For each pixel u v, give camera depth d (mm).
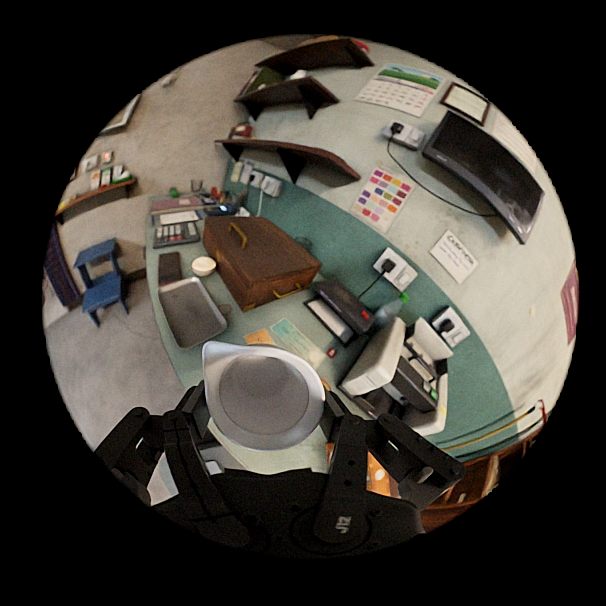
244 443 60
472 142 116
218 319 343
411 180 354
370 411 312
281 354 84
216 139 624
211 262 412
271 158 645
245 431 70
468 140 122
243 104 449
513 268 212
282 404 128
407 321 522
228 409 88
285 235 563
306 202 626
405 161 336
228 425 64
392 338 341
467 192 252
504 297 256
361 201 487
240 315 386
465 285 355
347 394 333
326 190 552
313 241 672
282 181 659
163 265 347
